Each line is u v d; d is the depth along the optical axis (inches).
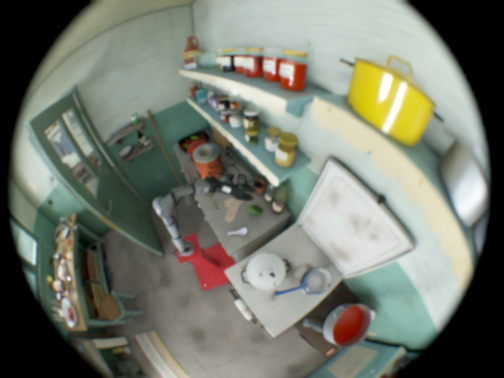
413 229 11.38
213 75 22.88
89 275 37.82
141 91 39.74
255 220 40.21
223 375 24.92
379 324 18.48
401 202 12.82
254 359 31.74
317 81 16.54
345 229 23.04
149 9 15.45
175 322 41.37
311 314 26.42
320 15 8.67
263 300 26.22
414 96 3.85
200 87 53.66
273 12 12.69
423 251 9.54
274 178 24.05
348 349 24.79
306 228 34.35
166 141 61.56
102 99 30.35
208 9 21.04
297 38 13.96
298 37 13.71
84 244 54.41
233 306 48.67
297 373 24.00
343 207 21.92
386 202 15.20
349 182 19.14
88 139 31.60
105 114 34.87
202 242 66.93
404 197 12.21
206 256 44.52
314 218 30.14
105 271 49.85
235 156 56.09
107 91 29.97
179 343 34.44
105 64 22.32
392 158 6.77
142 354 24.07
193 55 33.68
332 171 21.31
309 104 20.16
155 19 21.41
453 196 3.02
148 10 15.81
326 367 21.31
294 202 37.80
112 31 14.43
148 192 72.37
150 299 46.54
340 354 24.81
